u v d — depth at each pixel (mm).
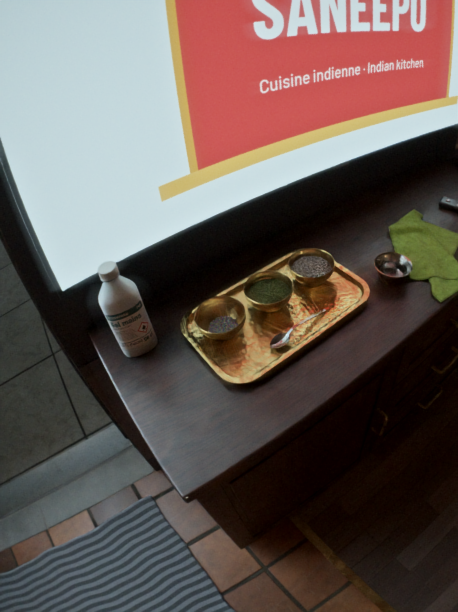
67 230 584
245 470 629
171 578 937
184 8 491
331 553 1002
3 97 396
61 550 958
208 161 694
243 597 902
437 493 1112
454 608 798
